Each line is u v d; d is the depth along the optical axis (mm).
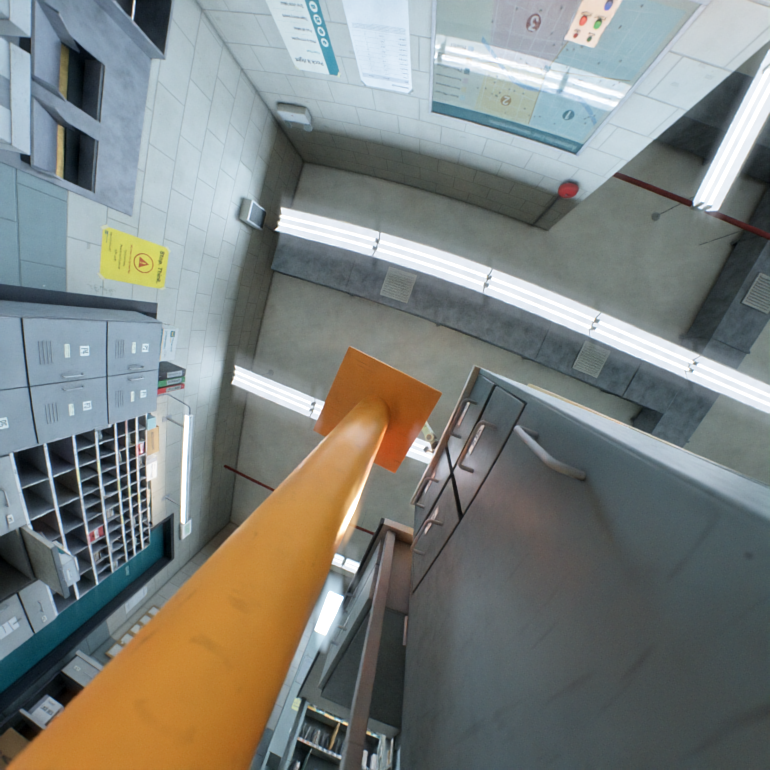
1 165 908
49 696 1736
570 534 207
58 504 1472
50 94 945
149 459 2131
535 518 262
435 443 1219
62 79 1025
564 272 2638
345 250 2688
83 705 99
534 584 221
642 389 2448
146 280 1738
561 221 2517
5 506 1175
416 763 253
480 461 486
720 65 839
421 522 716
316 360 3430
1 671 1565
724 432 2663
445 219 2740
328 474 349
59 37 943
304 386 3552
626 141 1304
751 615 89
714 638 97
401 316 3101
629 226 2392
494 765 168
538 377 2967
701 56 840
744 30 729
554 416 301
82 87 1093
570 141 1458
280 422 3765
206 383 2817
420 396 781
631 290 2537
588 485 209
